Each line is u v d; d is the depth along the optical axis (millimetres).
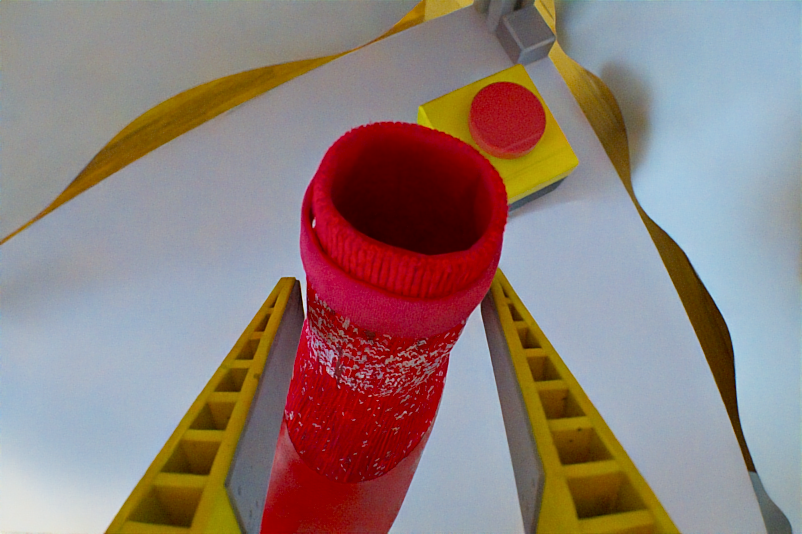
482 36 384
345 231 102
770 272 282
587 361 352
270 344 119
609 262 362
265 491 101
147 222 363
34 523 331
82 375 348
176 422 345
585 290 359
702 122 268
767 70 203
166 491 81
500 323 123
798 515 312
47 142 318
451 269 105
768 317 303
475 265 104
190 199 366
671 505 338
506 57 382
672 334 355
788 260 260
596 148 373
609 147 581
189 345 352
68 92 302
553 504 75
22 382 346
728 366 515
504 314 125
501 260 361
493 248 105
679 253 533
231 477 83
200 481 81
